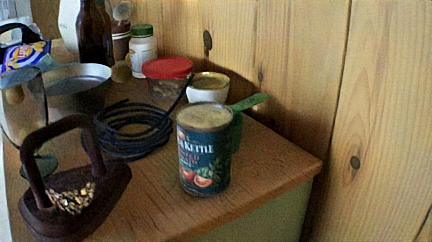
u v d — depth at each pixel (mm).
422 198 354
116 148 494
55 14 1118
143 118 561
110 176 394
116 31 846
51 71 636
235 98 657
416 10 305
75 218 329
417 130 344
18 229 335
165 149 499
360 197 447
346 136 445
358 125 422
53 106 531
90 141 370
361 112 413
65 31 923
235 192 411
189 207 386
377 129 397
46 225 316
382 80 372
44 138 318
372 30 364
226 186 409
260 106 597
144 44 728
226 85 574
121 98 667
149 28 726
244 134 537
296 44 480
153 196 403
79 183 378
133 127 559
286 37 494
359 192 447
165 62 674
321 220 532
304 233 580
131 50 741
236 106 522
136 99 662
